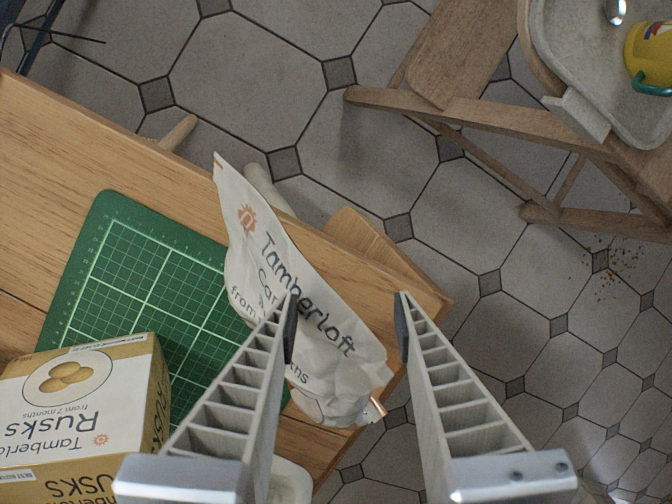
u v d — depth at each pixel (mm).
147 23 974
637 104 413
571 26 374
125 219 375
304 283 193
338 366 198
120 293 394
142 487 88
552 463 90
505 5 777
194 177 379
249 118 1094
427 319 167
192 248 394
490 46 797
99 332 400
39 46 764
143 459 95
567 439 1693
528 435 1627
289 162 1147
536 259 1380
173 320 411
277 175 1151
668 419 1848
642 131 424
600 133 405
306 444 486
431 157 1213
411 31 1098
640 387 1705
